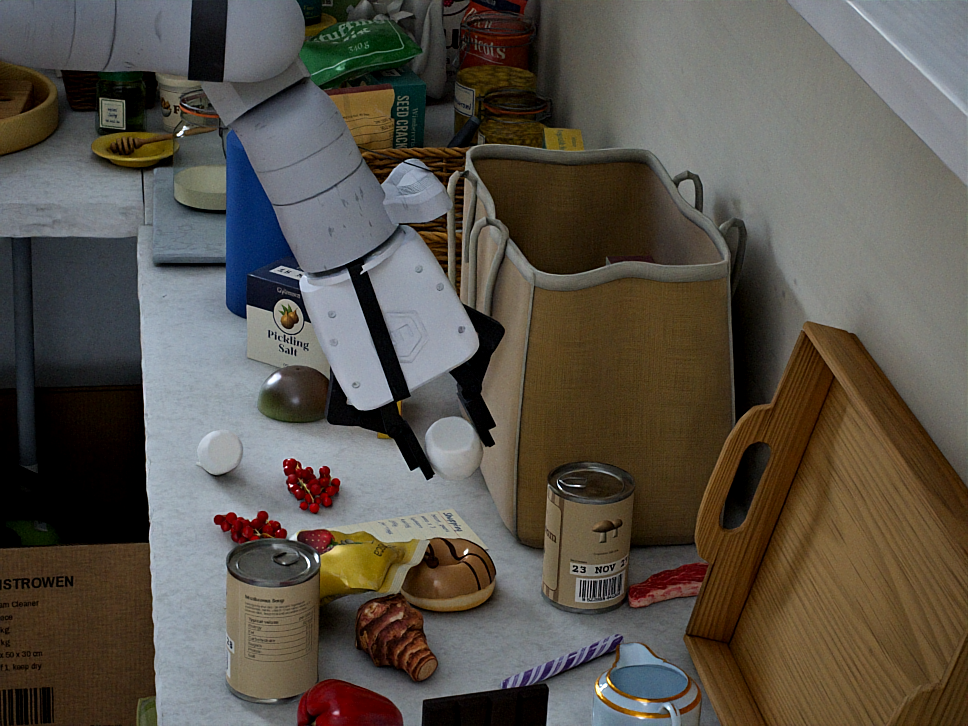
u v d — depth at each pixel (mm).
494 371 2270
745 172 2341
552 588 2157
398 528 2283
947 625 1717
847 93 2017
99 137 3231
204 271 2864
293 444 2443
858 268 1994
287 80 1670
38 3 1566
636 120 2818
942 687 1612
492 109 3201
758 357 2305
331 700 1892
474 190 2363
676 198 2357
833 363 1917
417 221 1689
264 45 1611
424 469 1767
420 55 3438
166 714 1972
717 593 2072
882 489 1871
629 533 2149
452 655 2076
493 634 2112
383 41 3166
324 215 1672
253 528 2232
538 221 2500
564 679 2048
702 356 2204
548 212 2493
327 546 2117
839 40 854
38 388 3690
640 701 1892
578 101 3162
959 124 735
